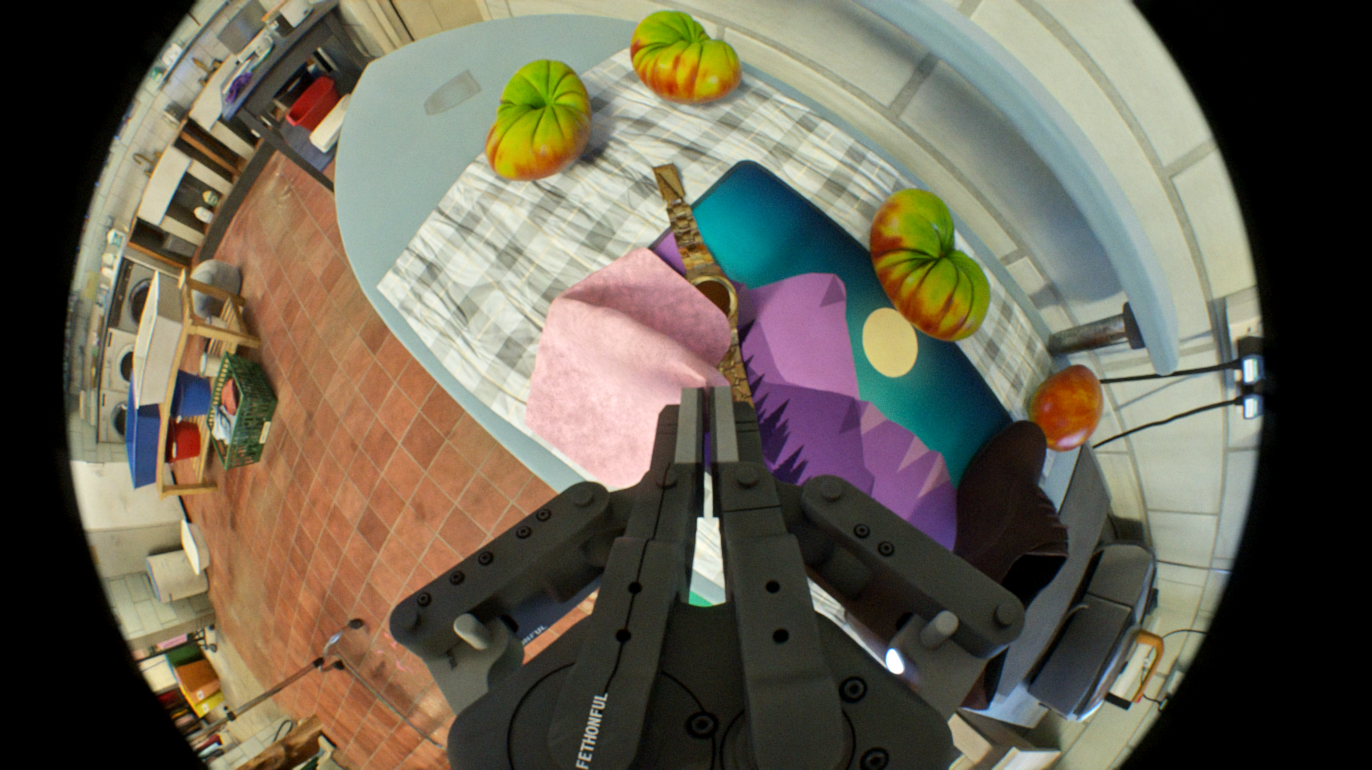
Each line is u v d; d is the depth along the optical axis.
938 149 0.283
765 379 0.237
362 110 0.271
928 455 0.232
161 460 0.562
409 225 0.252
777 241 0.248
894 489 0.230
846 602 0.070
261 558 1.027
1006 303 0.251
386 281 0.244
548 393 0.231
